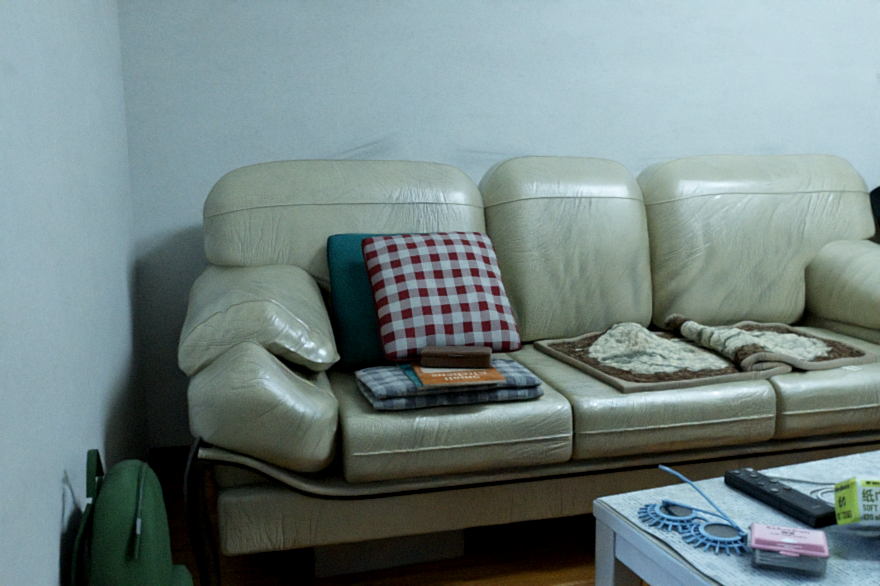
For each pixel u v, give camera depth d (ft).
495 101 8.609
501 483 5.848
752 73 9.234
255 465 5.427
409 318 6.163
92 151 5.971
